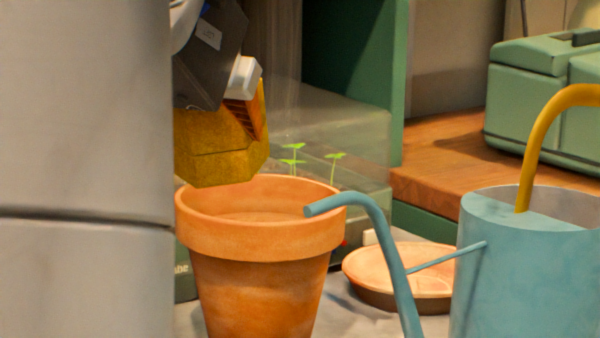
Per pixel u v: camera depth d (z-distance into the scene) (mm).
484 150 1566
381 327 1194
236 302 1088
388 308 1224
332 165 1400
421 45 1689
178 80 702
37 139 213
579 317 1040
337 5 1482
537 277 1021
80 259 219
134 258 230
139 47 232
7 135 210
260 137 803
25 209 212
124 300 228
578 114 1465
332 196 902
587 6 1630
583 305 1038
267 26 1446
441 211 1436
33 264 212
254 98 765
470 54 1748
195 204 1135
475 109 1734
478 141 1599
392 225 1495
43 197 213
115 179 225
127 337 229
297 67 1487
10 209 210
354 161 1517
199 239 1065
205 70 707
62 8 216
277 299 1089
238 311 1092
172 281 250
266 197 1168
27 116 211
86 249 220
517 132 1522
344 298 1249
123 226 228
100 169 222
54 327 216
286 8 1455
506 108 1523
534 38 1507
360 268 1284
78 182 218
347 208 1307
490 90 1531
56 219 217
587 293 1037
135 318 231
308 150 1570
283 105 1490
